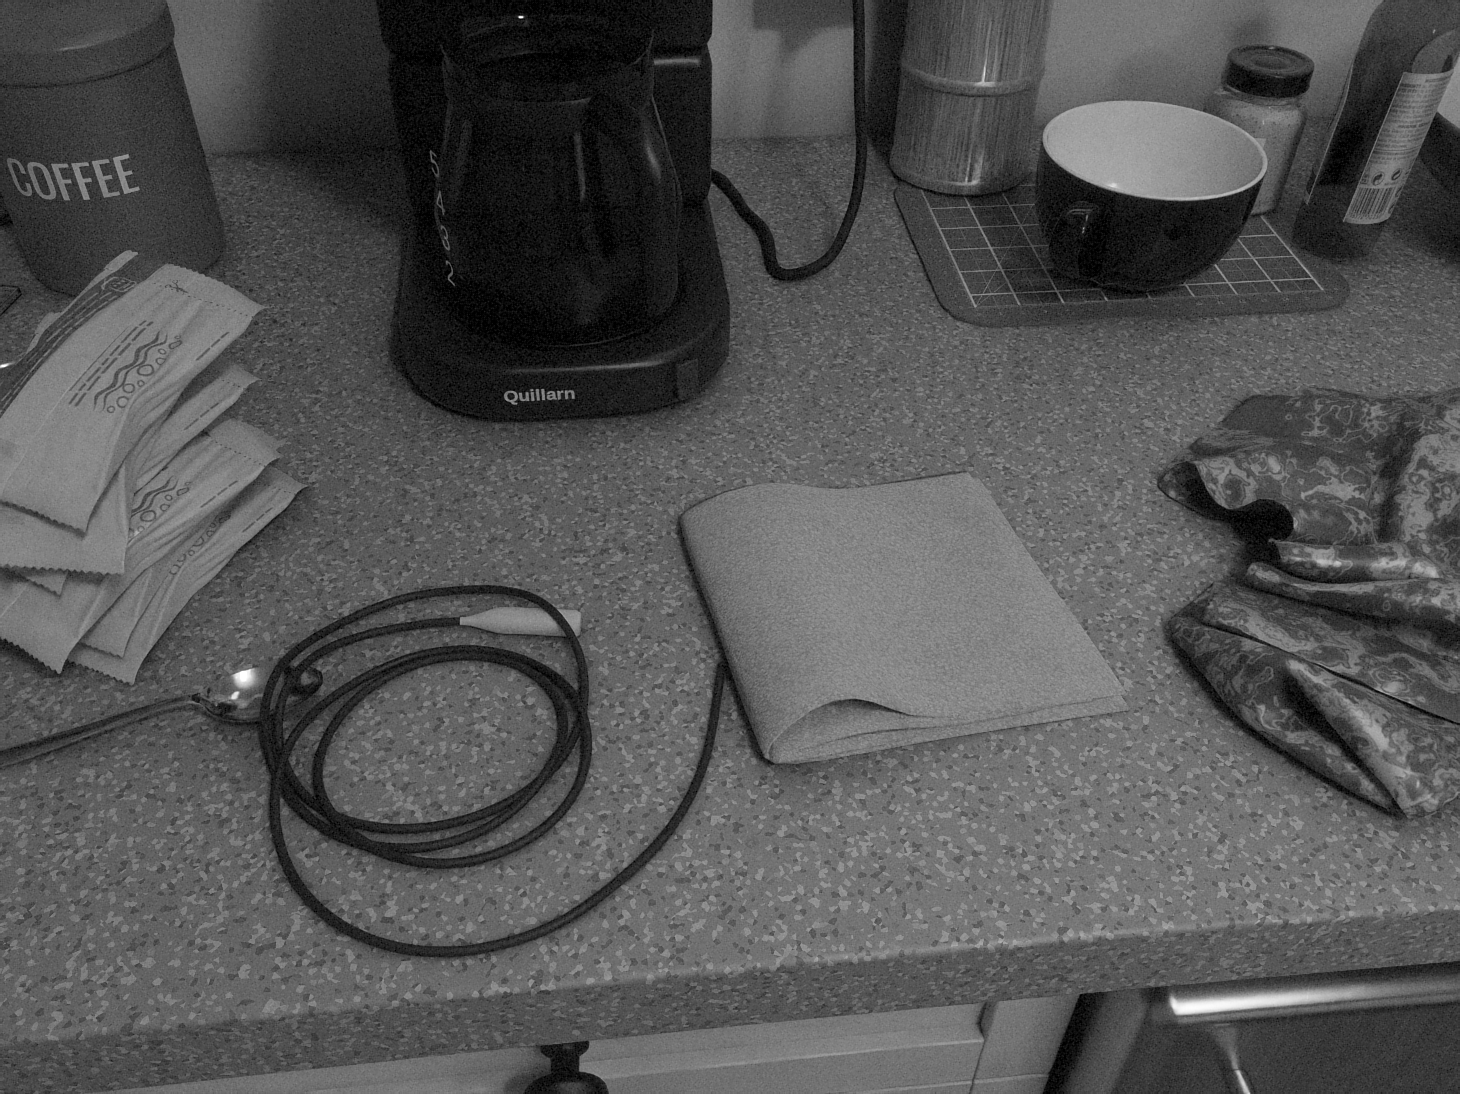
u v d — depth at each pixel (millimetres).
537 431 654
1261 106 778
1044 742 514
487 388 638
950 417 669
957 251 787
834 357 707
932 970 454
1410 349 721
